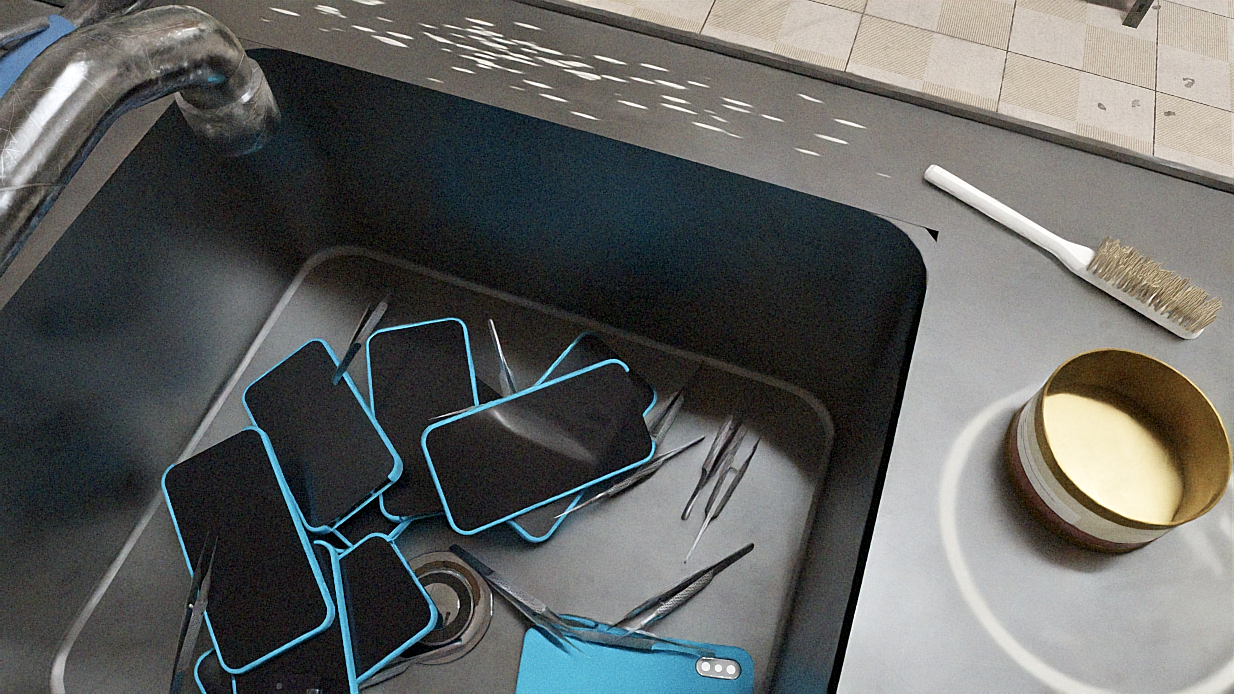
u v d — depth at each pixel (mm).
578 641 543
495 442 556
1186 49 1763
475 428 553
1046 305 434
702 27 1770
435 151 556
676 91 505
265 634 517
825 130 491
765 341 609
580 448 573
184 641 517
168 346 563
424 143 553
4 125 159
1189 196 471
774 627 558
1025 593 362
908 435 398
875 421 469
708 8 1799
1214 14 1821
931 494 384
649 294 610
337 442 584
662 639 535
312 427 596
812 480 608
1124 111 1669
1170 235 457
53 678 534
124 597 562
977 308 433
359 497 556
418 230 648
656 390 642
